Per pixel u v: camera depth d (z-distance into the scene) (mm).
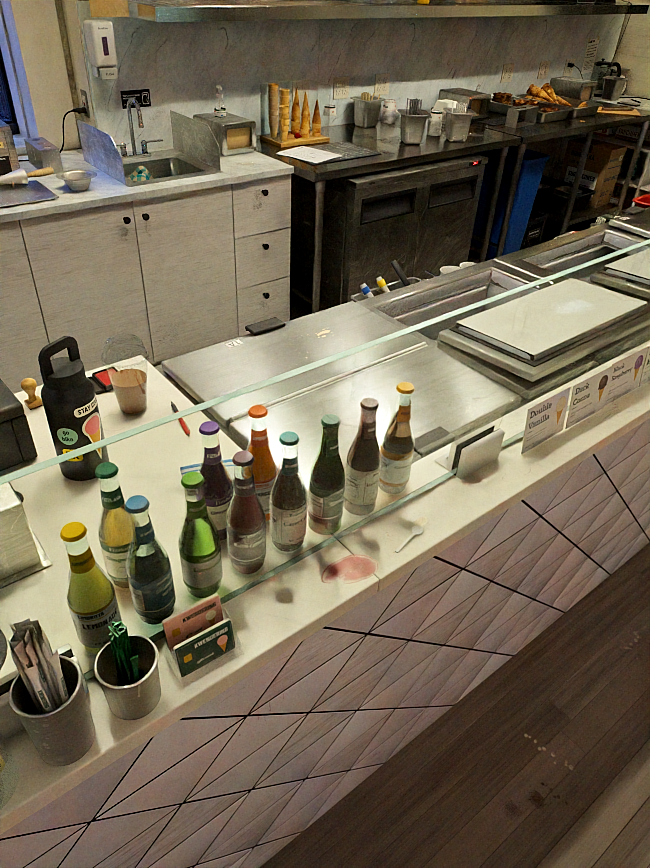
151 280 2867
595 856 1551
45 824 842
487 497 1211
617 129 4980
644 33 4892
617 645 2037
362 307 1876
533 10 3921
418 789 1660
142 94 3020
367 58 3694
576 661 1984
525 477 1263
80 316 2741
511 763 1723
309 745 1271
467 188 3611
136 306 2885
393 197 3306
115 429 1333
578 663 1979
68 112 2948
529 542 1489
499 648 1782
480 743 1764
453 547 1227
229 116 3174
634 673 1959
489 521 1274
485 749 1751
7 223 2379
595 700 1881
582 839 1580
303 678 1105
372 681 1309
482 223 4455
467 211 3675
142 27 2881
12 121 3136
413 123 3395
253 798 1228
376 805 1624
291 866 1508
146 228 2729
